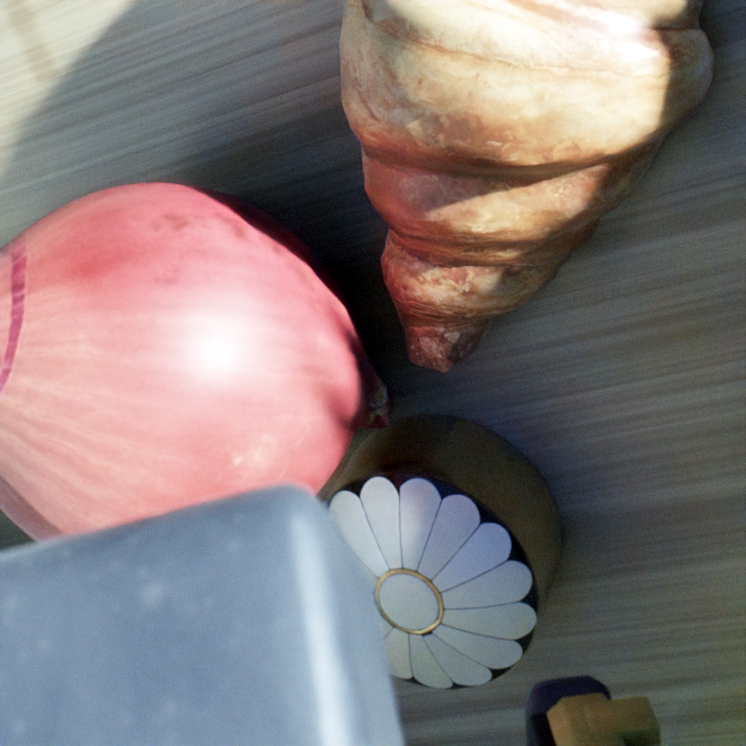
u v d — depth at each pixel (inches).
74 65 10.40
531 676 10.49
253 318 8.09
